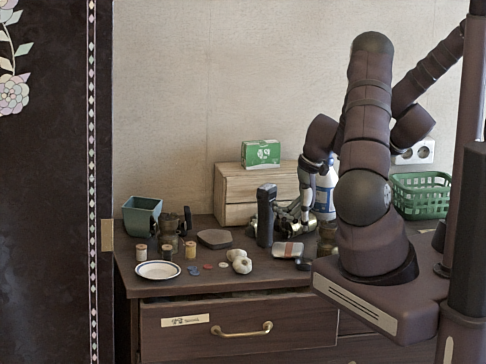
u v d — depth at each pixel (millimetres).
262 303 2627
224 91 3000
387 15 3045
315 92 3066
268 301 2629
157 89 2952
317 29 3008
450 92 3169
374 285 2232
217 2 2915
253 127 3054
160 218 2785
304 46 3015
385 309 2163
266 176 2970
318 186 3042
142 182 3026
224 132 3038
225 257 2803
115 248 2830
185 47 2933
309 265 2728
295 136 3094
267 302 2629
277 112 3058
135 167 3007
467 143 2083
